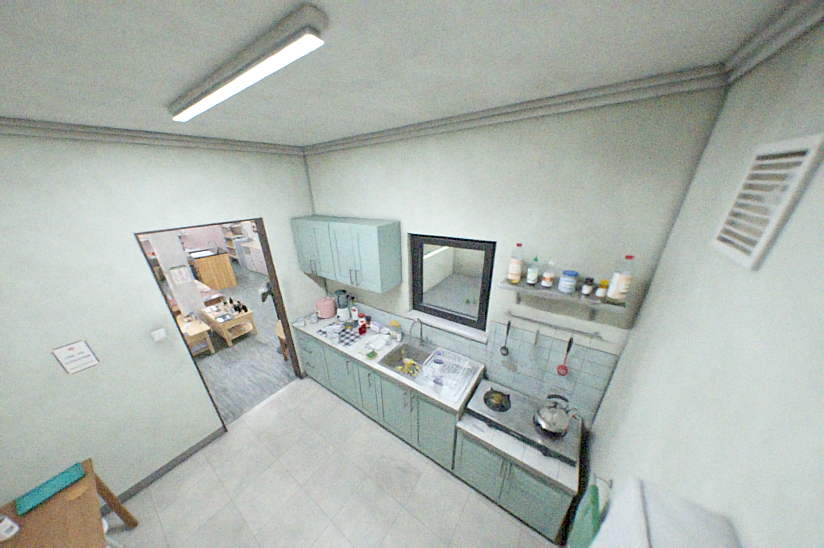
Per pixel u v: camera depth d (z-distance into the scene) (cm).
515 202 162.1
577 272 147.0
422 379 206.1
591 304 139.1
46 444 165.6
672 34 76.3
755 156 69.5
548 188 149.0
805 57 62.4
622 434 118.4
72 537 127.3
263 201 243.7
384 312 276.5
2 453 152.4
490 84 110.3
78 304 164.1
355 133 202.9
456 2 58.9
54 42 68.0
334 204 266.1
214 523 190.2
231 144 211.5
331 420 270.1
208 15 60.0
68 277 158.5
